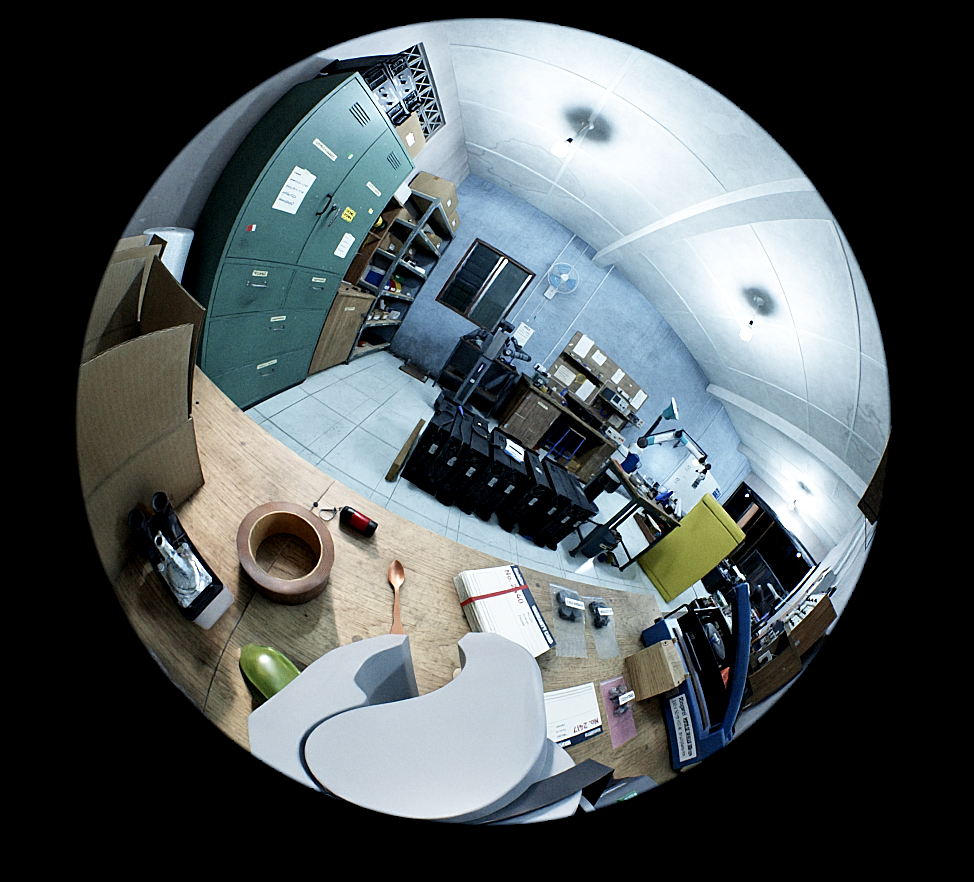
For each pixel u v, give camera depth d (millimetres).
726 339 2082
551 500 1719
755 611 1953
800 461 1667
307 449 1261
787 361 1155
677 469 4409
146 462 65
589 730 122
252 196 339
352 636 167
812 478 1372
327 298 1356
